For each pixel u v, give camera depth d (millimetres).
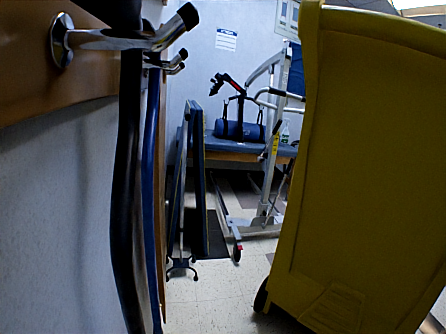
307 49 541
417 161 437
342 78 573
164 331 803
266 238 1626
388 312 520
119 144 155
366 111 536
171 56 1697
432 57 355
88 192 189
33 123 90
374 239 559
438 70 348
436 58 346
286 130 2324
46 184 108
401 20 335
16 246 70
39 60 72
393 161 494
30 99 69
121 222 140
